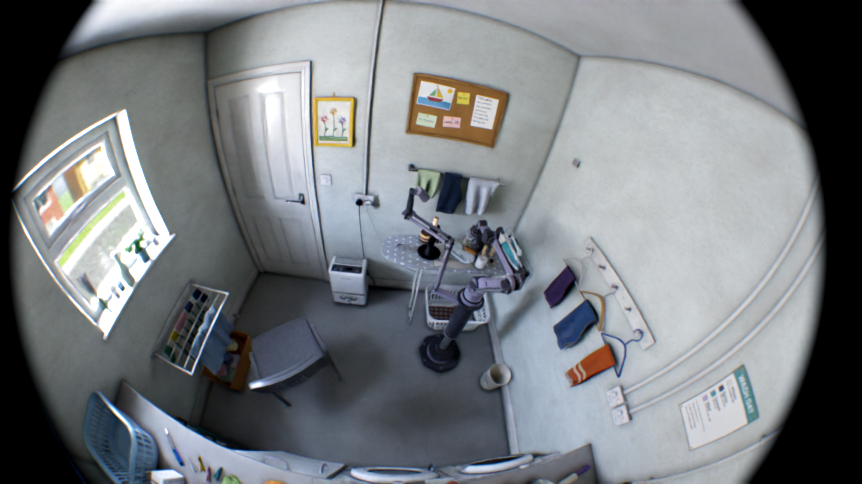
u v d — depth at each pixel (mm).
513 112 1243
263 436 1070
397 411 1476
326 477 590
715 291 306
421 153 1459
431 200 1713
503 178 1580
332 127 1301
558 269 1288
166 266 912
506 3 583
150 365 638
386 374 1703
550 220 1413
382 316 2129
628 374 617
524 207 1751
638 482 259
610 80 732
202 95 912
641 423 439
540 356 1306
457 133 1354
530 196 1678
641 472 290
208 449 420
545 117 1242
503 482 556
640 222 696
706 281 351
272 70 970
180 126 825
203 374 1115
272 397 1335
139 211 724
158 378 673
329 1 727
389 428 1361
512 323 1763
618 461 434
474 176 1575
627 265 761
